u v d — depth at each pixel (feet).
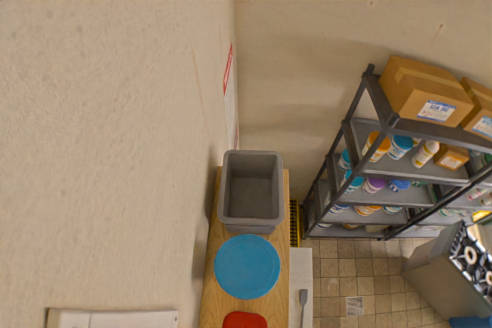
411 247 7.612
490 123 2.544
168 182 0.977
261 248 1.513
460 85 2.616
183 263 1.258
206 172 1.806
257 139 5.490
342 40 3.037
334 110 4.420
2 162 0.233
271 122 4.933
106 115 0.493
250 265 1.462
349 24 2.771
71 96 0.364
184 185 1.225
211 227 2.045
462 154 3.523
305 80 3.855
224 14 1.974
